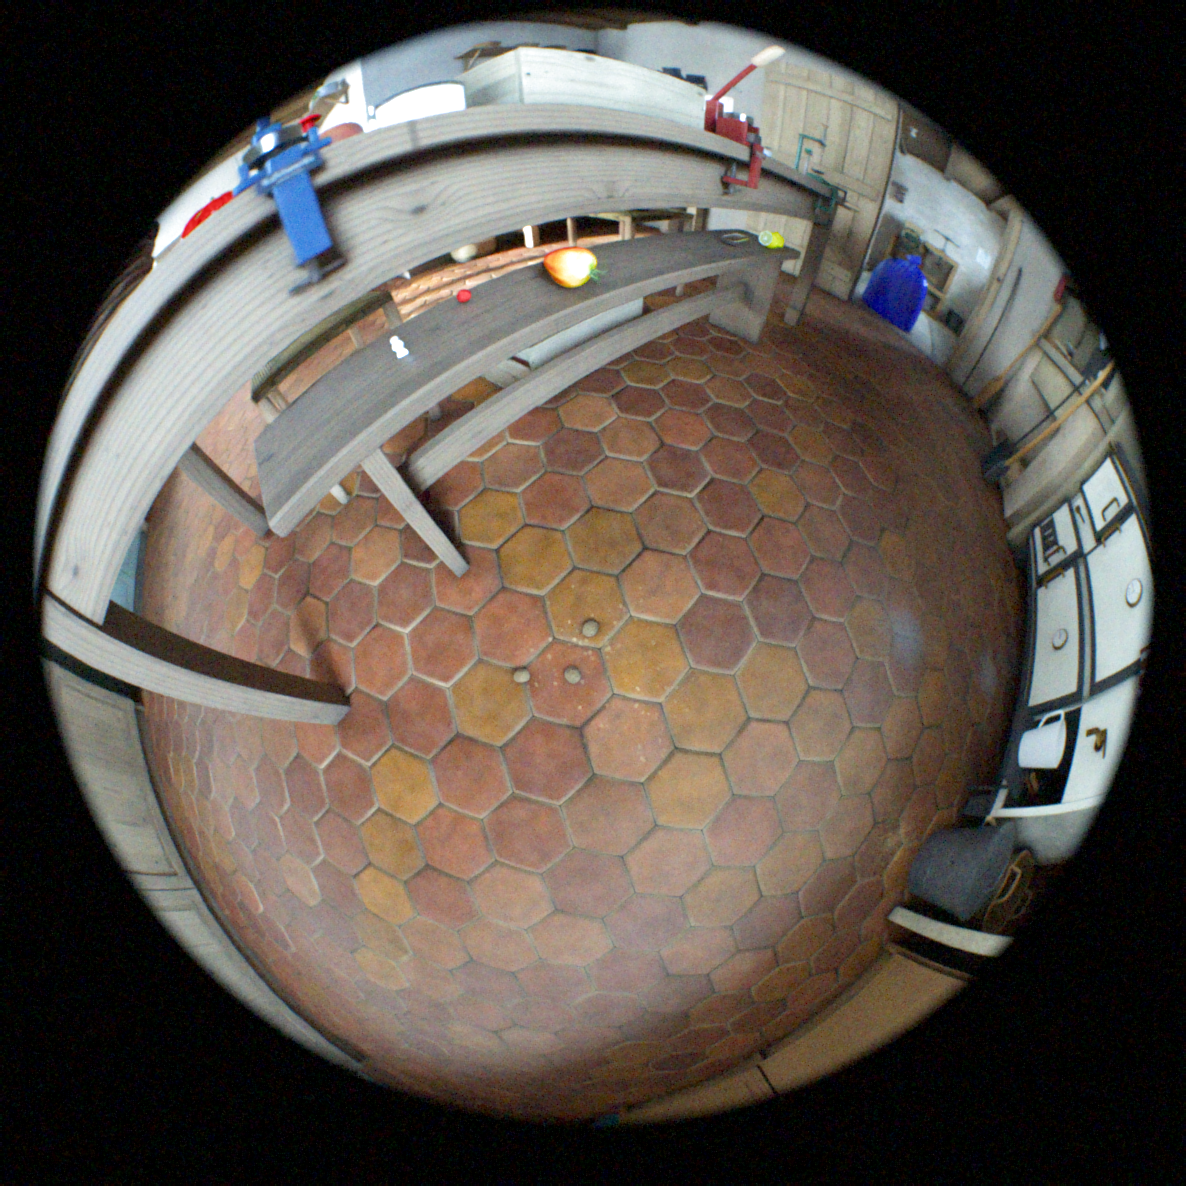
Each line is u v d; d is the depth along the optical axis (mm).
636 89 112
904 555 735
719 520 780
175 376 97
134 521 110
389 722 608
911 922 228
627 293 479
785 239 1440
